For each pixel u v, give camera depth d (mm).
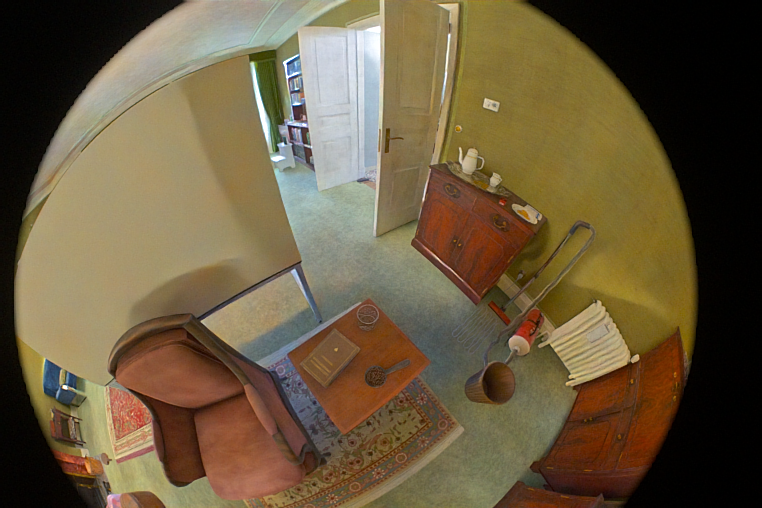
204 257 574
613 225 457
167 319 433
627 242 387
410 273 1726
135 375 364
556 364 1155
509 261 1068
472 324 1437
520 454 819
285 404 894
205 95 219
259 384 734
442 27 387
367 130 2330
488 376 1130
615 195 358
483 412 1060
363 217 2189
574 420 693
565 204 746
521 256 1286
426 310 1521
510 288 1511
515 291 1475
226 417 703
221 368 630
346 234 2026
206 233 520
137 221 322
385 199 1646
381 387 676
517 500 524
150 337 426
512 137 808
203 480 748
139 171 240
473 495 721
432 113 1106
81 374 288
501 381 1019
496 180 1018
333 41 907
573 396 949
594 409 562
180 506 522
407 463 923
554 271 1047
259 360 1316
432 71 768
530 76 351
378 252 1871
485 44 359
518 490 601
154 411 497
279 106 3162
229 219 542
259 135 399
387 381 688
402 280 1685
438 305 1543
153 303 524
